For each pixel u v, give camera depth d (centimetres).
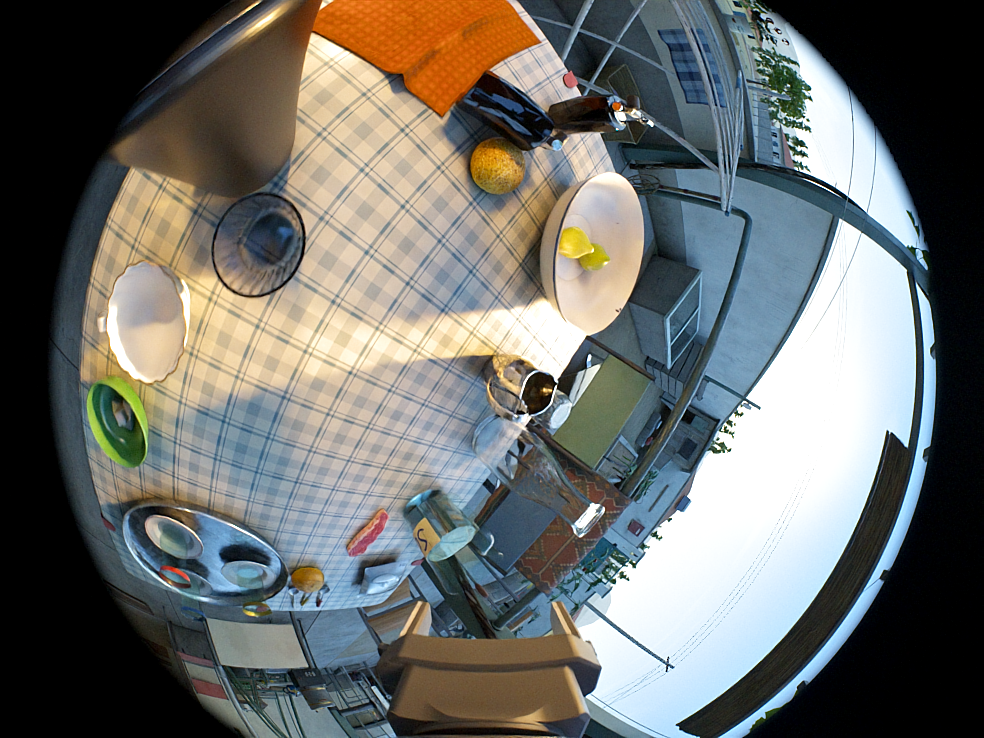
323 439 30.1
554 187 35.7
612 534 589.6
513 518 88.3
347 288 25.3
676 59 30.1
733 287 81.0
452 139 24.1
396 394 34.8
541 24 66.2
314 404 27.7
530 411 40.7
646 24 47.3
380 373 32.0
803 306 126.7
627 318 246.1
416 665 7.7
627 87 98.1
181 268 12.5
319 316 24.5
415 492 45.5
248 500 24.7
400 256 27.5
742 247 81.7
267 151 9.0
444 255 30.7
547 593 78.6
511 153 25.7
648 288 224.4
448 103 21.1
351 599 48.1
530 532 84.8
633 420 438.7
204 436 18.8
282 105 6.0
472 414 46.0
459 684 6.7
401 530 47.8
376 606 151.8
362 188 21.5
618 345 256.8
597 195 38.8
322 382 27.5
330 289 24.2
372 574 44.2
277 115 6.4
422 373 36.1
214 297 16.2
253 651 28.3
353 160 19.5
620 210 41.6
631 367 89.0
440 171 25.4
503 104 19.7
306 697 63.2
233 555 23.7
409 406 37.0
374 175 21.6
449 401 41.4
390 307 29.4
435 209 27.3
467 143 25.3
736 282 80.9
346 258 23.9
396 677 7.4
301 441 28.1
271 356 22.5
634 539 556.8
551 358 53.6
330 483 33.1
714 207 96.4
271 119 6.1
